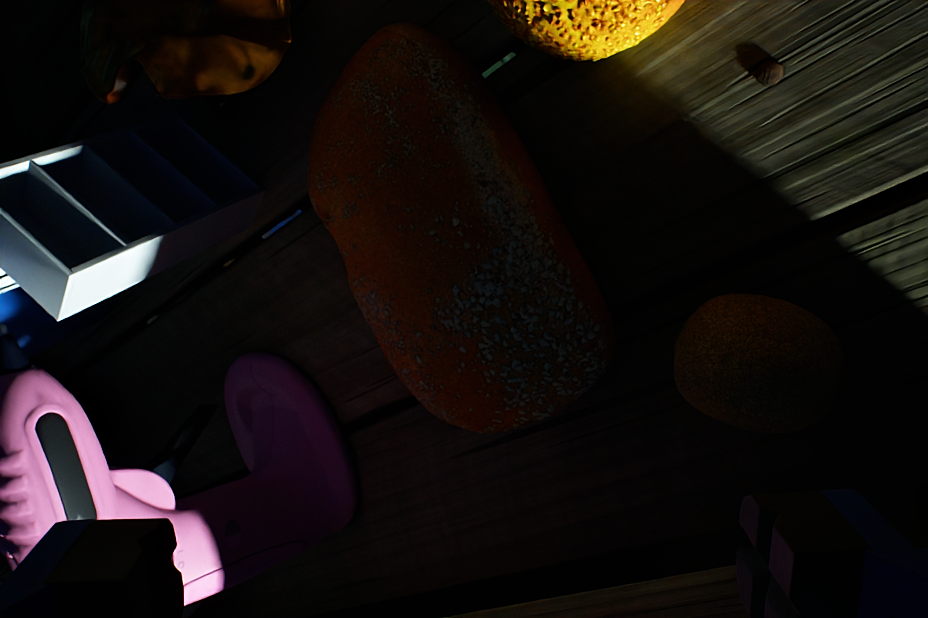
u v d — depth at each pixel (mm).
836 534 100
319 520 403
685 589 321
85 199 330
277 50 284
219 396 431
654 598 327
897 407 263
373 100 263
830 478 285
